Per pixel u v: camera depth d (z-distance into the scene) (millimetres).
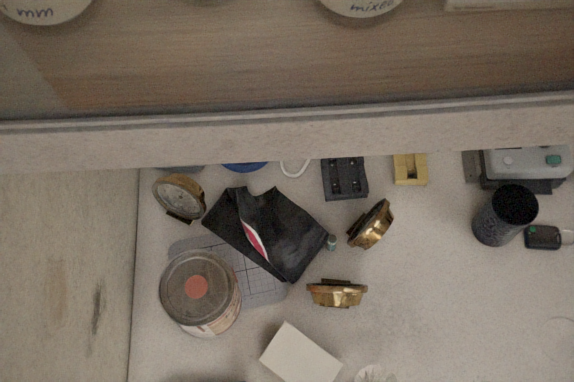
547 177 953
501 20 426
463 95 362
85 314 741
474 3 421
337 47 423
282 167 1014
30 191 604
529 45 418
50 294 641
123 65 422
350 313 928
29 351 589
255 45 425
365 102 362
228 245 970
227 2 439
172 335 924
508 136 391
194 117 356
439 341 910
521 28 423
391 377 823
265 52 423
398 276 947
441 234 970
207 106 364
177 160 401
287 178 1013
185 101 411
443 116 360
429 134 382
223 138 374
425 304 930
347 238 972
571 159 937
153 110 364
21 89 417
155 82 416
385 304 932
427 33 424
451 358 901
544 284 938
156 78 418
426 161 1017
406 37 424
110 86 416
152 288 951
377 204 945
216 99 410
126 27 433
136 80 417
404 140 388
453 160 1016
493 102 356
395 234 972
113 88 415
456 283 941
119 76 419
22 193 587
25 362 581
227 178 1016
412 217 982
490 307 927
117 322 869
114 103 411
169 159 399
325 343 913
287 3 437
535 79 408
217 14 436
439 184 1001
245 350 912
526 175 944
